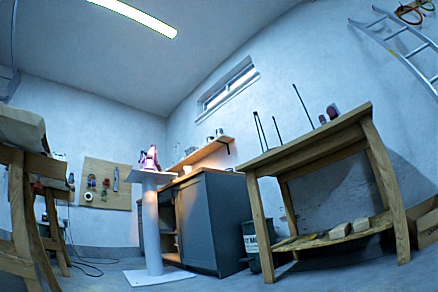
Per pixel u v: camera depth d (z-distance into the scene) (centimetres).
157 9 159.4
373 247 72.8
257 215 97.9
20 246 21.2
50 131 174.6
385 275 36.7
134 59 218.6
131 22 164.9
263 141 170.2
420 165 65.7
